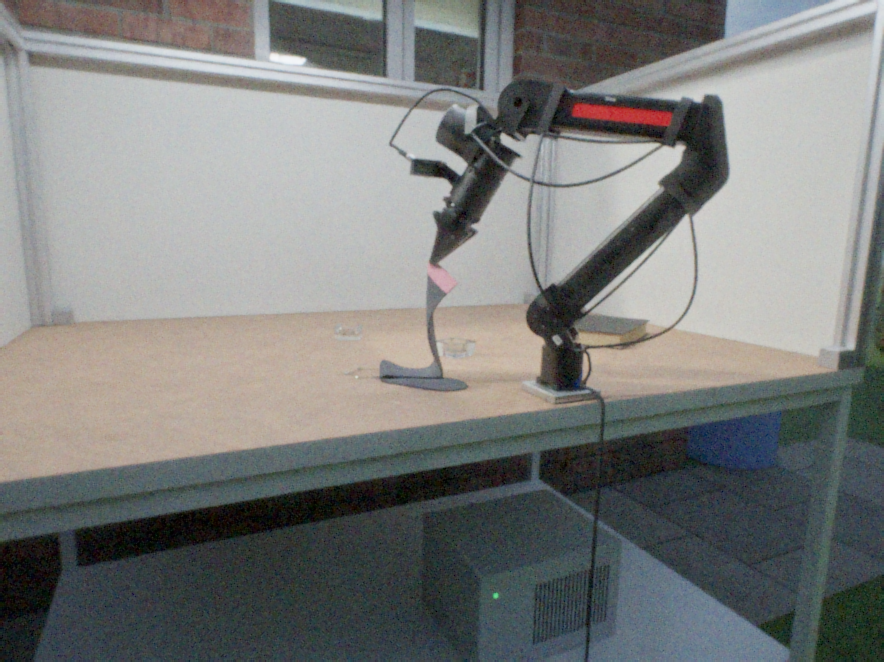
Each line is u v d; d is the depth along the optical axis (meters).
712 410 0.918
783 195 1.178
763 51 1.193
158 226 1.454
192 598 1.348
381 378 0.890
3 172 1.188
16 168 1.283
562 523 1.277
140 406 0.751
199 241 1.498
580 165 1.754
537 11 2.023
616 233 0.755
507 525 1.264
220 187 1.498
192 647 1.190
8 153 1.234
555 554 1.152
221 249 1.524
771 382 0.952
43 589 1.648
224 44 1.621
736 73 1.260
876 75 0.977
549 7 2.040
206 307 1.531
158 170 1.434
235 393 0.818
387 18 1.879
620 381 0.919
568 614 1.177
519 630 1.129
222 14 1.609
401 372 0.921
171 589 1.381
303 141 1.566
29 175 1.302
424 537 1.314
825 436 1.087
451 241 0.852
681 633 1.255
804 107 1.130
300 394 0.818
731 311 1.304
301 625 1.262
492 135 0.804
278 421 0.700
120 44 1.326
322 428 0.677
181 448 0.609
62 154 1.347
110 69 1.359
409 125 1.681
